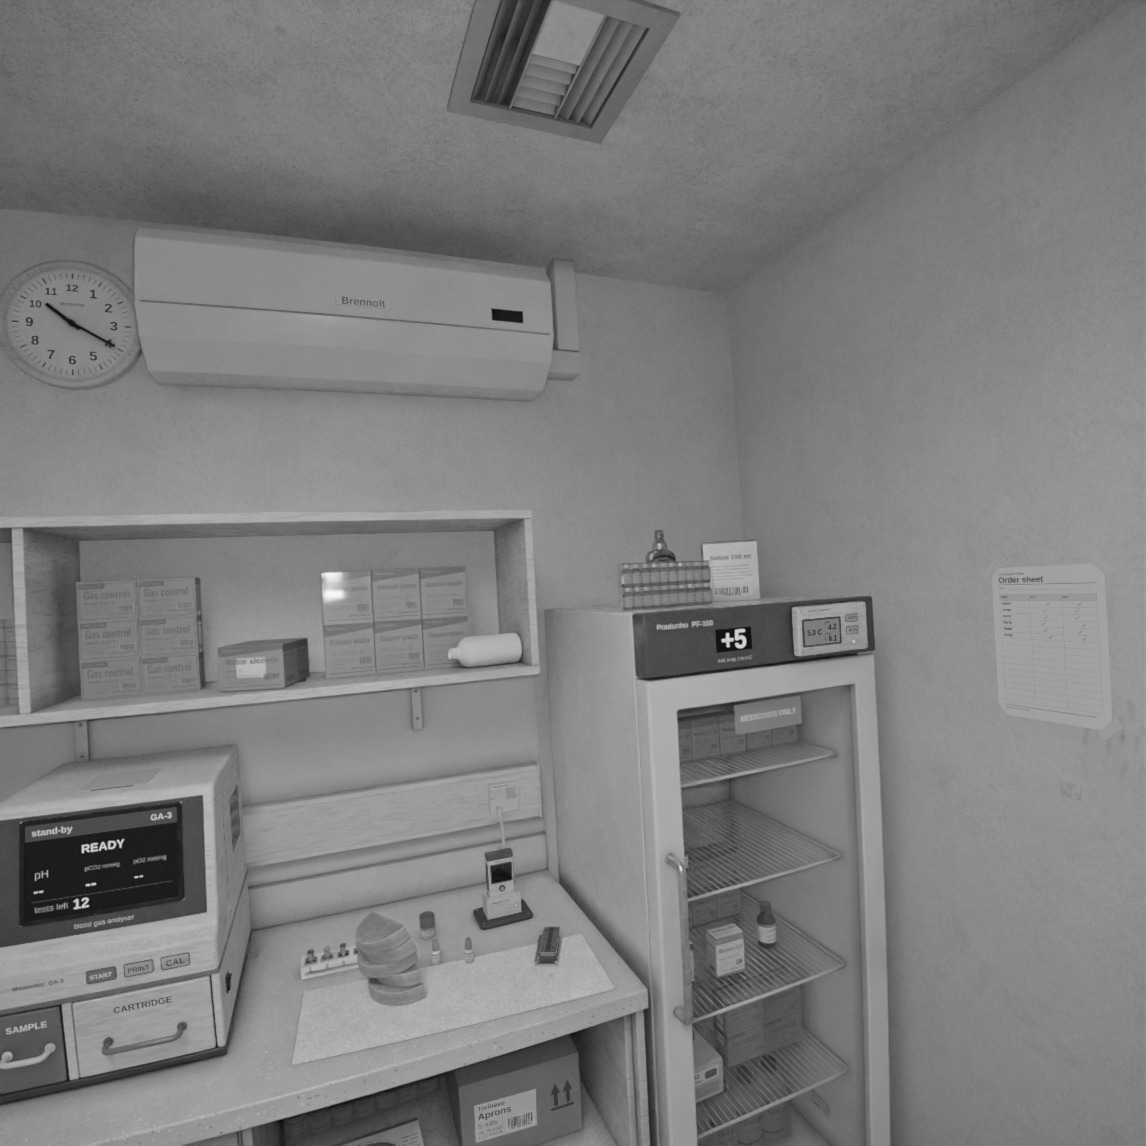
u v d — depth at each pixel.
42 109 1.069
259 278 1.335
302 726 1.523
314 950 1.361
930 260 1.336
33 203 1.327
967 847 1.317
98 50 0.961
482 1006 1.146
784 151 1.333
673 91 1.149
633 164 1.358
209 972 1.027
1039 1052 1.170
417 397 1.657
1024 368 1.165
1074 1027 1.109
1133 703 1.019
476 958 1.304
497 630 1.713
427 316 1.464
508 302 1.537
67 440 1.370
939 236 1.312
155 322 1.274
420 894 1.597
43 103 1.055
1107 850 1.059
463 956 1.318
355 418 1.599
